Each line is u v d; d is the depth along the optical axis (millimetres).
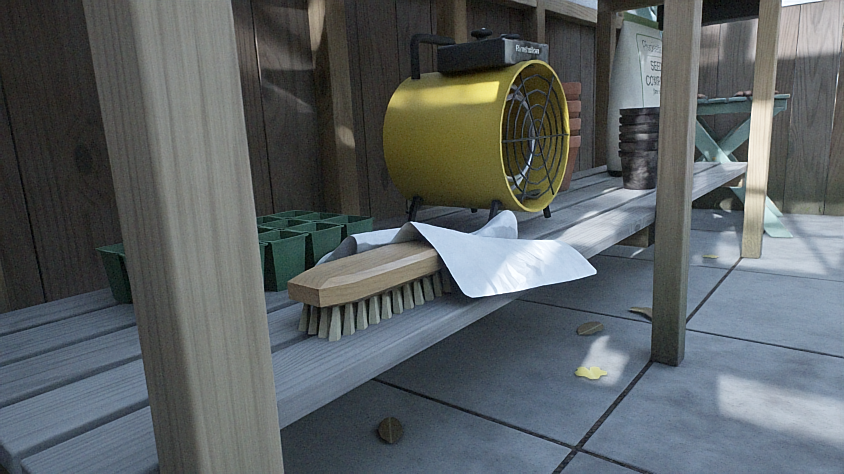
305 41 1023
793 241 1760
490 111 706
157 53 221
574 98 1168
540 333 1122
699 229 2001
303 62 1023
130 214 248
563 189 1212
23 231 706
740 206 2309
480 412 833
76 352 441
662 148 892
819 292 1279
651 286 1384
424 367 994
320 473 707
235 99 250
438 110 760
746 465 681
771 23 1457
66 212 742
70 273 752
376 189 1205
